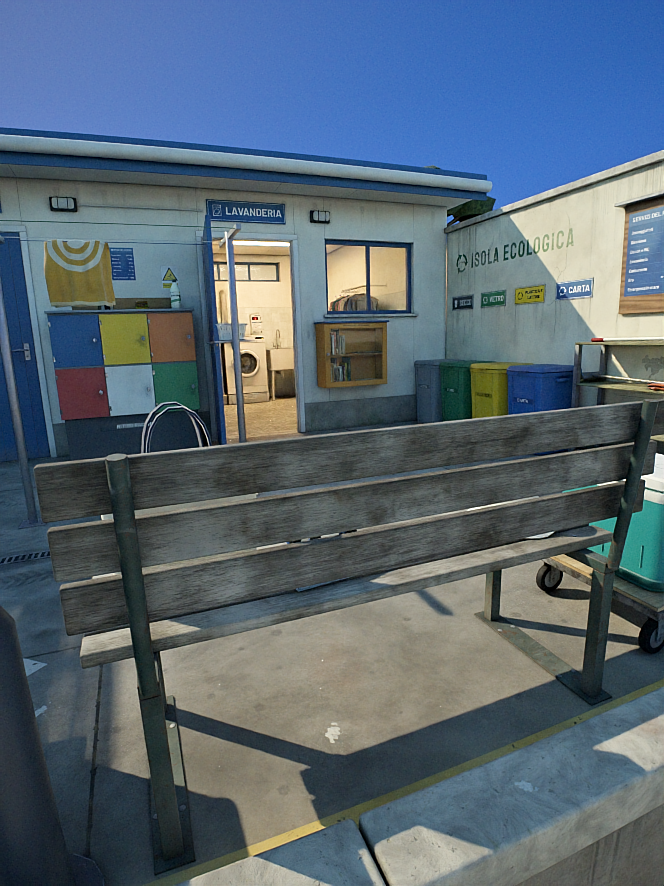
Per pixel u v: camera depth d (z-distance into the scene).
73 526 0.796
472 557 1.299
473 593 1.994
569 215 4.189
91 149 3.799
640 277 3.629
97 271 3.031
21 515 3.090
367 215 5.422
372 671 1.546
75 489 0.760
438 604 1.922
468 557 1.300
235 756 1.233
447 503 1.053
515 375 4.292
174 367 4.553
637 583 1.612
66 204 4.300
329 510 0.952
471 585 2.059
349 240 5.458
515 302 4.899
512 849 0.875
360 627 1.787
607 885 1.057
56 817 0.851
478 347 5.513
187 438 4.765
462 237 5.557
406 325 5.843
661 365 3.588
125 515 0.759
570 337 4.330
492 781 1.005
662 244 3.445
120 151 3.874
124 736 1.307
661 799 1.040
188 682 1.518
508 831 0.897
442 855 0.859
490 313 5.267
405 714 1.361
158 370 4.506
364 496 0.975
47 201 4.313
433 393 5.547
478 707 1.376
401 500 1.009
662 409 1.225
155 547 0.842
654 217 3.474
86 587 0.831
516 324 4.928
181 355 4.556
